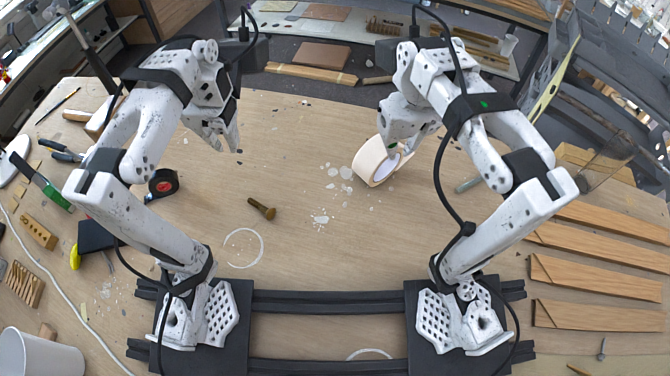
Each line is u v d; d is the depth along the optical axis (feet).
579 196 1.577
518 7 3.684
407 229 1.472
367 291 1.213
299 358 1.156
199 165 1.666
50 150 1.738
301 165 1.665
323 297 1.199
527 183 0.509
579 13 2.465
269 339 1.195
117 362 1.054
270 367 1.044
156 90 0.672
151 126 0.604
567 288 1.278
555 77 2.491
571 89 3.111
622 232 1.394
